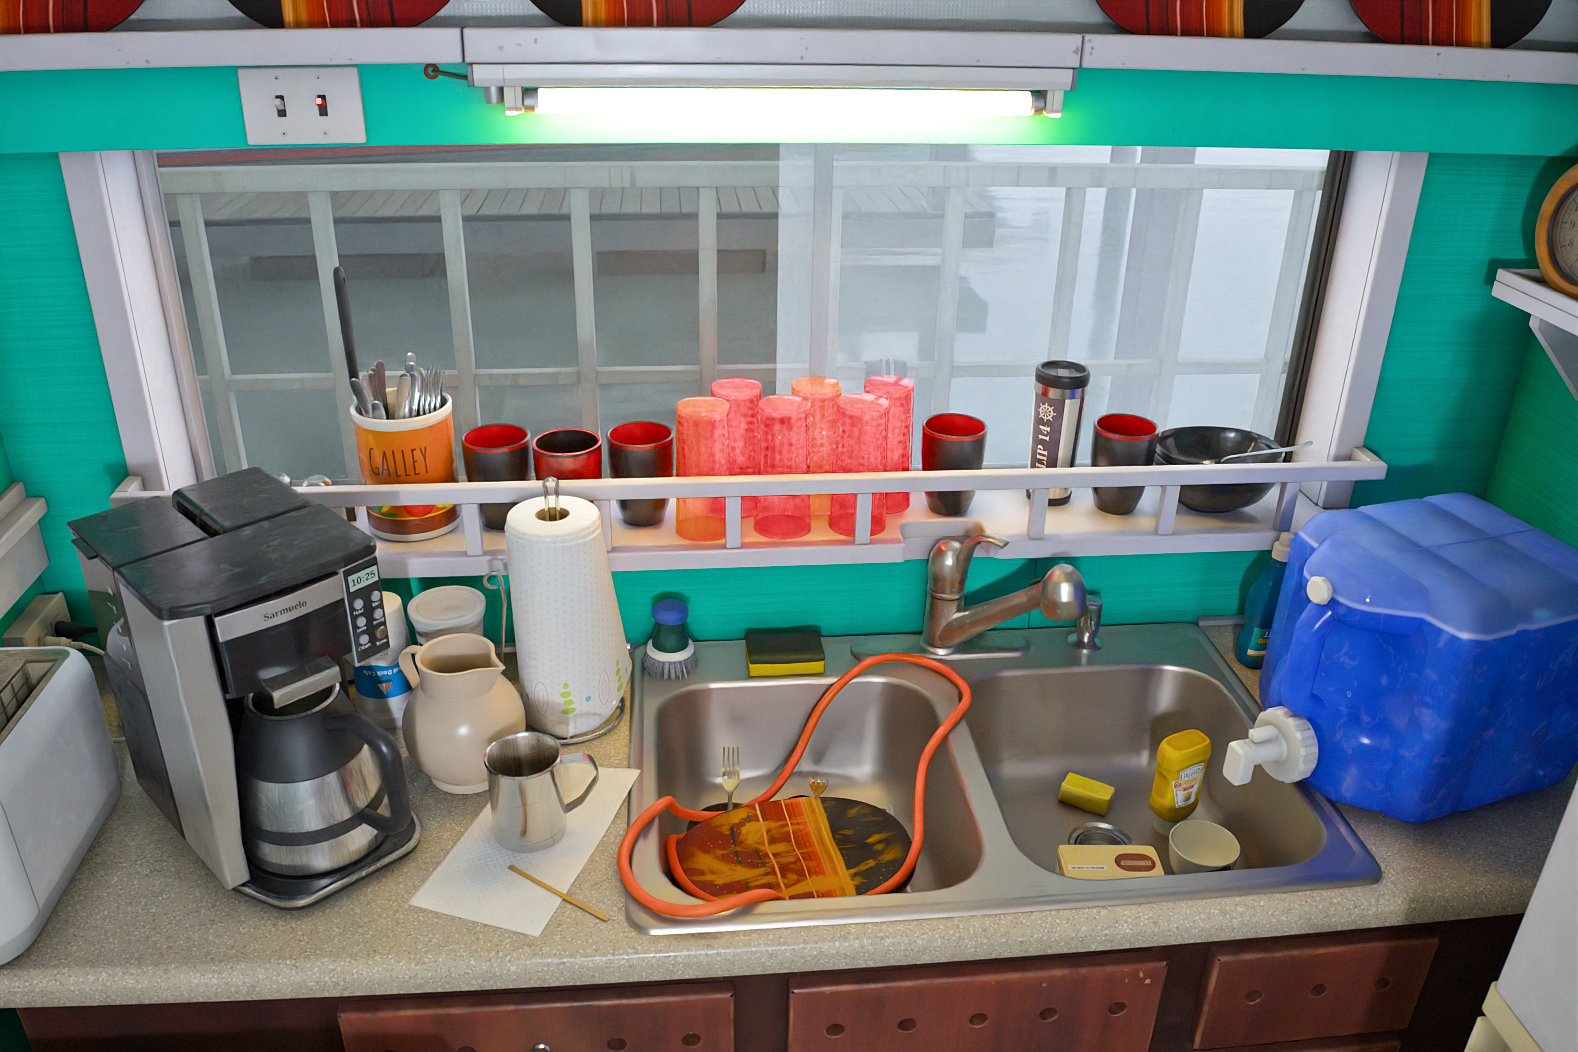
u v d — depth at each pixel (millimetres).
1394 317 1642
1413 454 1740
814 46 1337
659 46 1321
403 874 1317
